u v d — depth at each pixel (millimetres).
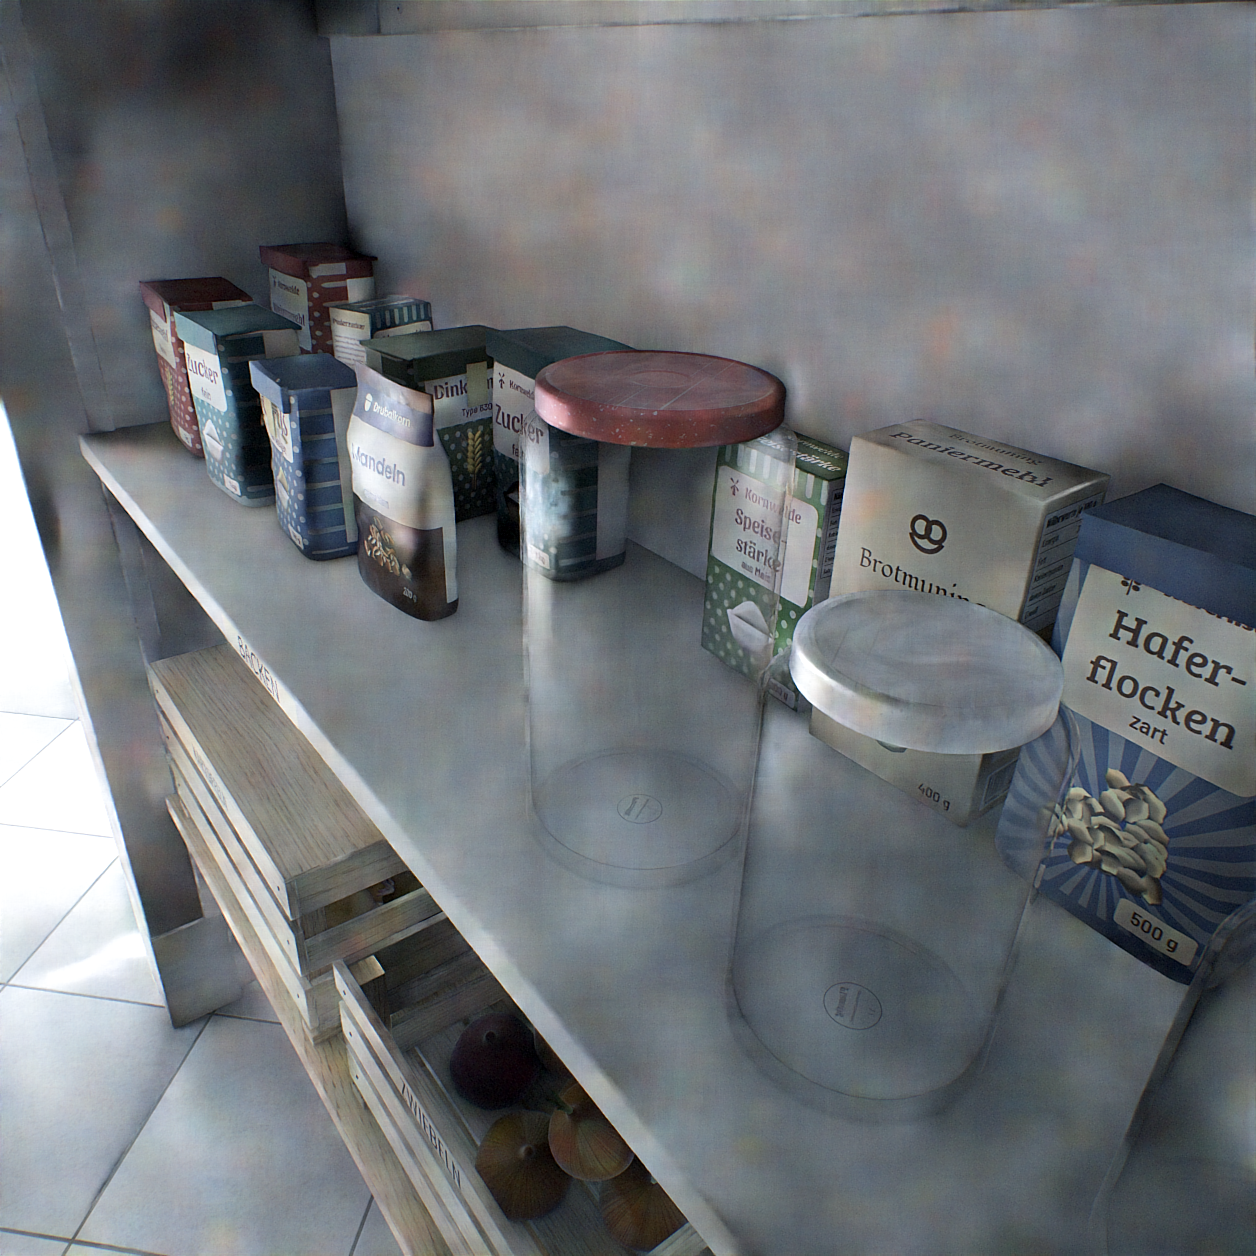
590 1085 360
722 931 410
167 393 932
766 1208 309
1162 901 385
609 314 717
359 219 1010
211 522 769
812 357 574
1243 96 370
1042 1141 332
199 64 899
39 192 848
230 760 902
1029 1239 303
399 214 937
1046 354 459
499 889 428
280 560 713
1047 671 289
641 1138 337
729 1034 365
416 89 850
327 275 897
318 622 633
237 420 760
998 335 476
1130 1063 360
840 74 508
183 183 929
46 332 896
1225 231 387
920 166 485
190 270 963
